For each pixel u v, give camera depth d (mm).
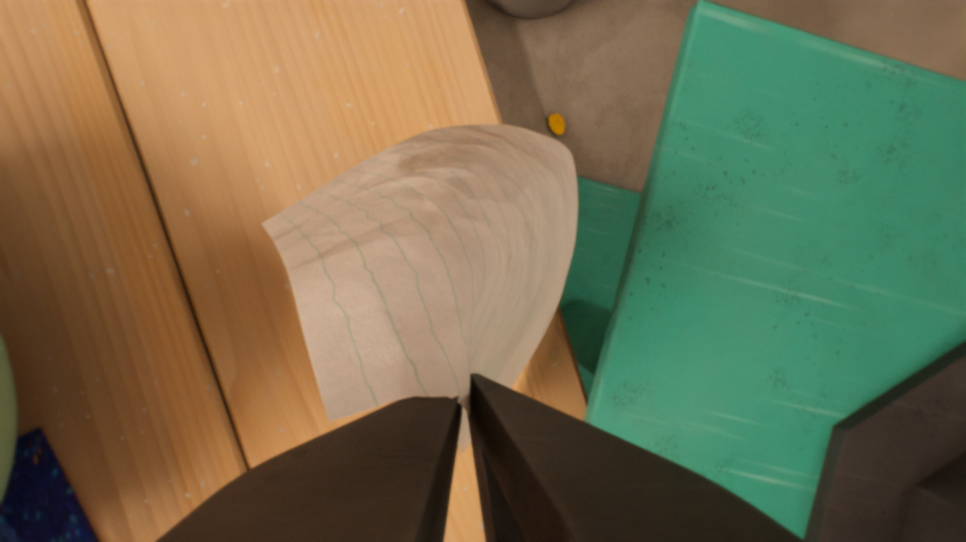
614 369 256
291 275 121
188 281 274
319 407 281
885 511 260
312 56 276
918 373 267
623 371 257
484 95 284
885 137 265
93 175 269
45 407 270
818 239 263
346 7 277
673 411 259
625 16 1050
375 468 61
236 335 277
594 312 892
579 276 1043
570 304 1032
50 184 267
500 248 143
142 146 270
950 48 1109
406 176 169
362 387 90
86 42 267
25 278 267
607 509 54
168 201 272
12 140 265
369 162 215
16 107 265
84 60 267
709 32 256
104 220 270
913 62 1103
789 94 260
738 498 57
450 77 282
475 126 240
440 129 234
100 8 267
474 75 283
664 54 1059
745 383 262
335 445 67
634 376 257
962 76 1113
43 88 266
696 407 260
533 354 290
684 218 257
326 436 70
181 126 272
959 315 270
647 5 1053
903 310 268
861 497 259
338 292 108
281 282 278
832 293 264
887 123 264
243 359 277
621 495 57
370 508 52
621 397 257
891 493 260
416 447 69
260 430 279
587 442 73
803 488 266
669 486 59
